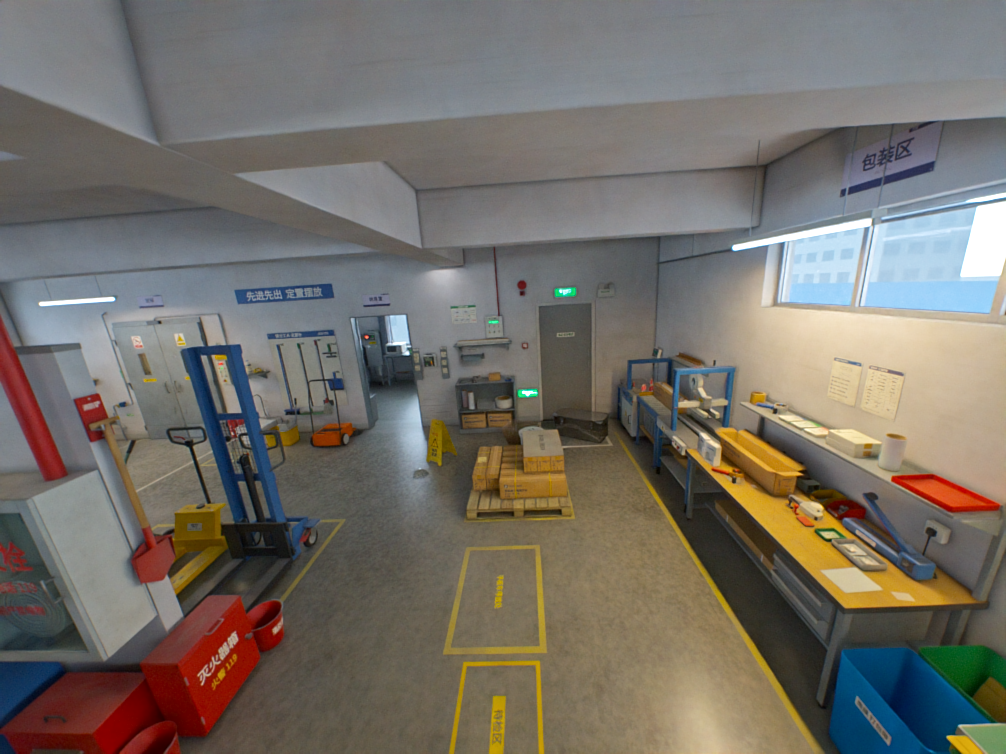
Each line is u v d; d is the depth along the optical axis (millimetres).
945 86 833
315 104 857
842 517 2247
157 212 3237
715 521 3407
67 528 1541
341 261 5614
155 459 5617
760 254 3136
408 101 850
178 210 3228
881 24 783
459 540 3368
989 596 1638
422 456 5167
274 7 807
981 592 1634
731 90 825
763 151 2661
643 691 2025
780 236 2264
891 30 785
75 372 1592
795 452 2837
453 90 842
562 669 2172
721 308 3806
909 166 1887
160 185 1176
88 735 1633
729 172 3021
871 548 2006
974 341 1653
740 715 1881
